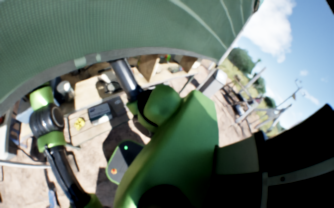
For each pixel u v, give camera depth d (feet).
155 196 0.218
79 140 2.393
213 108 0.681
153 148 0.408
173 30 0.797
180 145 0.417
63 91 0.949
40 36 0.175
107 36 0.501
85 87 1.446
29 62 0.207
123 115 3.427
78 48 0.435
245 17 0.813
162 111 0.649
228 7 0.578
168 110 0.651
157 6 0.465
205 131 0.511
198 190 0.289
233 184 0.203
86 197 0.410
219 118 6.090
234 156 0.294
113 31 0.495
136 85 0.924
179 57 2.893
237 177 0.206
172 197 0.183
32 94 0.367
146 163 0.345
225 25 1.043
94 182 2.214
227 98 8.963
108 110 2.965
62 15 0.189
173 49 1.064
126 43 0.640
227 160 0.324
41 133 0.408
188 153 0.401
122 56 0.718
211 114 0.625
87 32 0.399
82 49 0.464
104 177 2.459
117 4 0.334
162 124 0.659
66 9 0.177
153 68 1.618
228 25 1.061
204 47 1.447
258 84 46.084
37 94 0.405
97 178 2.347
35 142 1.852
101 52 0.572
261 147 0.166
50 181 1.401
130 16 0.460
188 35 0.987
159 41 0.832
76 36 0.364
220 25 1.020
